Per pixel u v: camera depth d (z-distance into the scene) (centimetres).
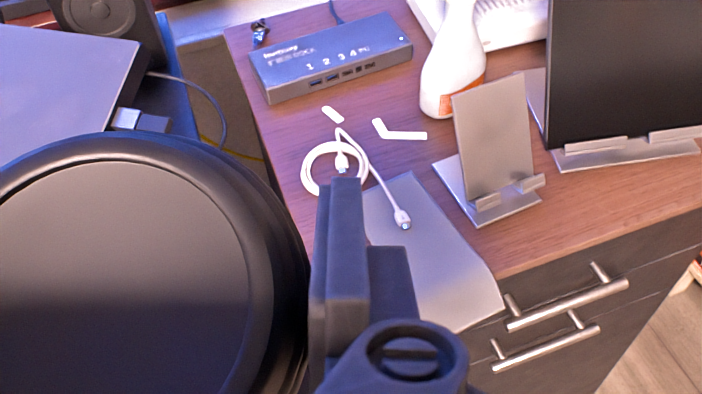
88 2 54.9
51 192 9.5
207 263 9.3
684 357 114.7
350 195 9.1
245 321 9.0
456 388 5.5
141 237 9.4
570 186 54.8
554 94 52.2
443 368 6.1
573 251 51.4
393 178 56.5
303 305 9.8
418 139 59.8
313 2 90.2
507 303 55.0
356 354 6.0
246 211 9.3
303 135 61.1
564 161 56.3
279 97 63.8
